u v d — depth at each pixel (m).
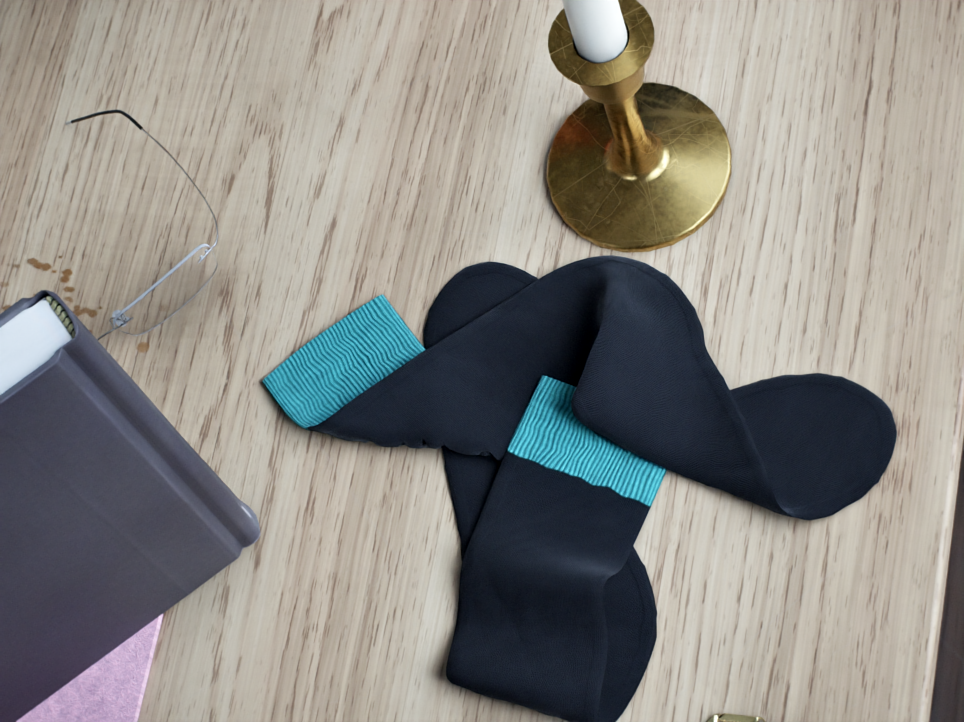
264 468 1.049
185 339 1.081
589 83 0.958
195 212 1.106
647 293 1.035
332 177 1.098
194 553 1.002
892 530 0.982
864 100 1.060
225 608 1.027
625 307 1.024
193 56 1.139
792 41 1.078
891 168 1.045
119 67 1.145
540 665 0.979
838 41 1.074
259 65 1.130
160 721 1.013
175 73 1.137
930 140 1.046
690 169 1.054
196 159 1.117
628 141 1.032
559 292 1.049
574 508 1.008
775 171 1.055
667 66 1.086
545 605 0.985
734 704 0.967
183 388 1.072
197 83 1.133
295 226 1.092
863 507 0.988
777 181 1.053
